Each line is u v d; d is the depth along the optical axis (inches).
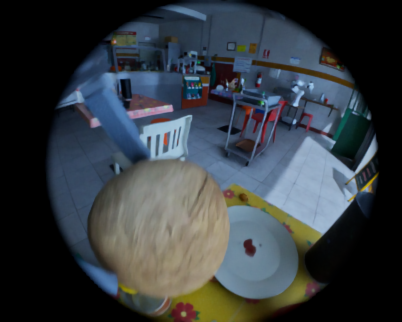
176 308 8.49
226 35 171.67
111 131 4.59
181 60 139.18
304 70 136.94
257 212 15.58
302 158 94.86
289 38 131.75
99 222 2.84
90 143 79.57
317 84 134.67
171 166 3.85
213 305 8.94
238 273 10.78
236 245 12.76
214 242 3.26
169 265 2.73
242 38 161.71
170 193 3.10
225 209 4.13
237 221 14.91
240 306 8.98
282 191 64.77
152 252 2.63
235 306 8.97
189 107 166.34
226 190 18.88
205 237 3.09
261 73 166.09
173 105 148.29
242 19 150.60
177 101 149.81
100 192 3.36
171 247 2.74
